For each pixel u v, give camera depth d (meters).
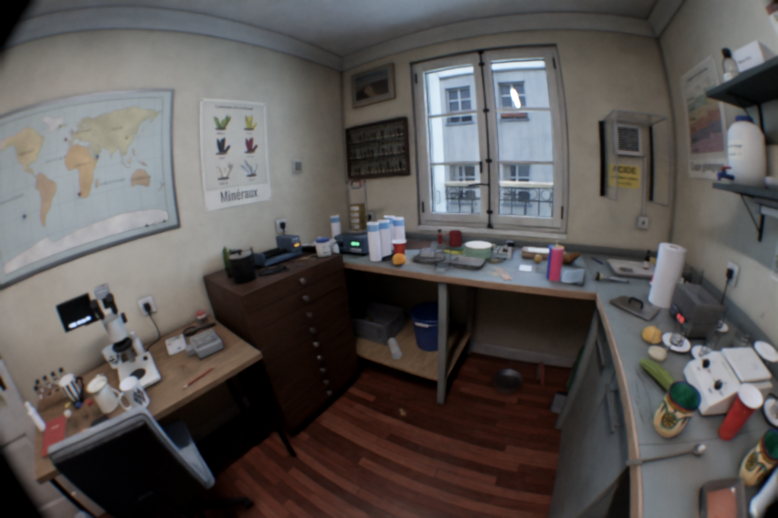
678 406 0.238
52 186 0.386
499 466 0.993
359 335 1.912
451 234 1.699
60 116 0.335
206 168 1.133
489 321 1.877
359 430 1.308
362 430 1.309
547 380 1.547
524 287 1.052
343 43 1.552
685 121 0.768
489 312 1.860
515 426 1.231
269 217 1.557
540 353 1.722
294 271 1.211
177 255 1.041
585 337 1.530
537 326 1.699
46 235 0.382
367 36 1.488
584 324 1.519
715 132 0.521
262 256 1.260
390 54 1.673
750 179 0.287
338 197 2.114
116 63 0.511
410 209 1.963
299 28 1.237
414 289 2.130
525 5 1.010
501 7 1.079
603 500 0.337
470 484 0.919
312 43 1.474
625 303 0.761
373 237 1.469
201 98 1.008
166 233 0.978
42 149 0.291
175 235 1.024
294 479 0.941
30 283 0.295
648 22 0.706
